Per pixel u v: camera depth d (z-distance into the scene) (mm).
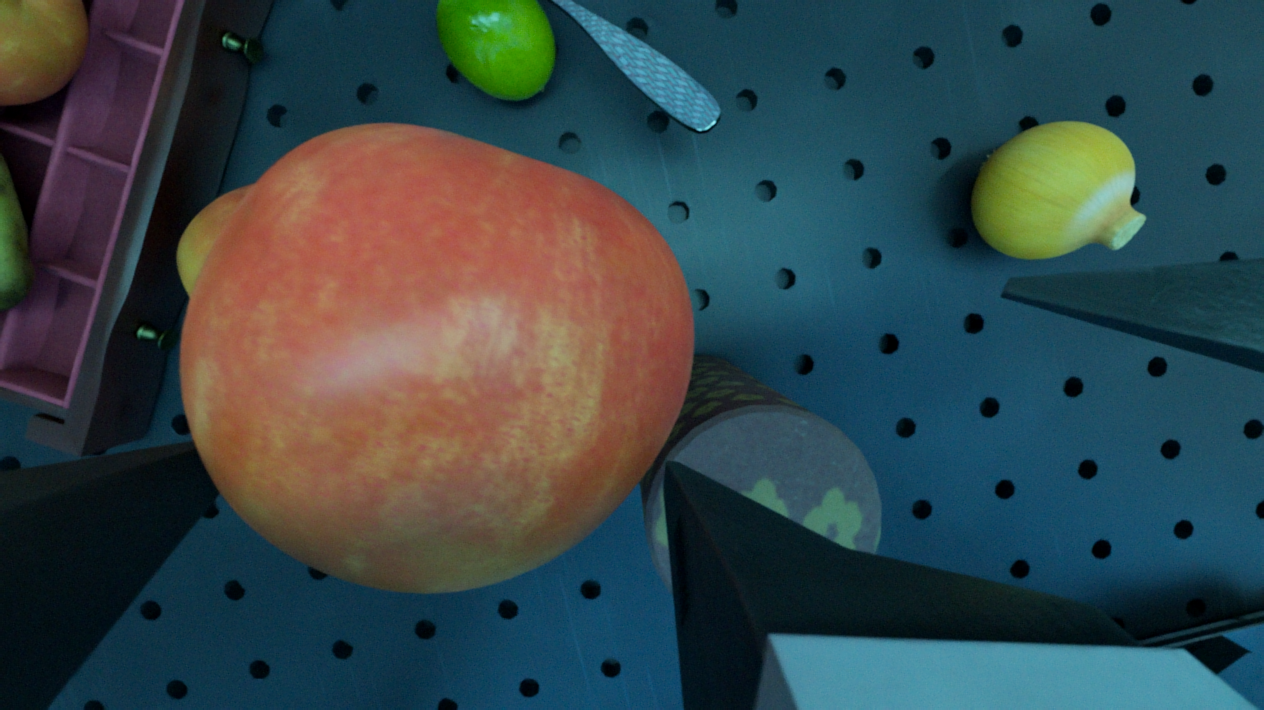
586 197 81
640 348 79
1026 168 259
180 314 312
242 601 326
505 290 65
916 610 53
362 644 329
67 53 246
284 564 324
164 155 266
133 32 283
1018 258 318
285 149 305
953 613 53
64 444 276
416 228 65
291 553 77
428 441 64
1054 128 261
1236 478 331
